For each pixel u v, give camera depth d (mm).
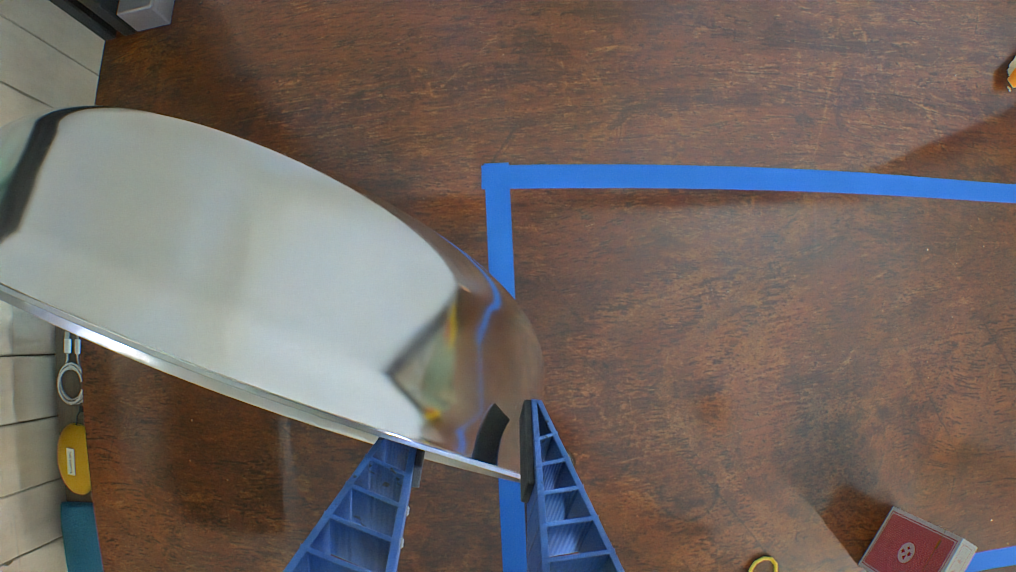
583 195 424
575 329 418
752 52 430
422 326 138
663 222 422
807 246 419
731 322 416
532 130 428
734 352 415
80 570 733
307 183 131
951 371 409
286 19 439
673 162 425
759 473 408
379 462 126
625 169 425
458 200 426
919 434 407
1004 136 422
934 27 431
